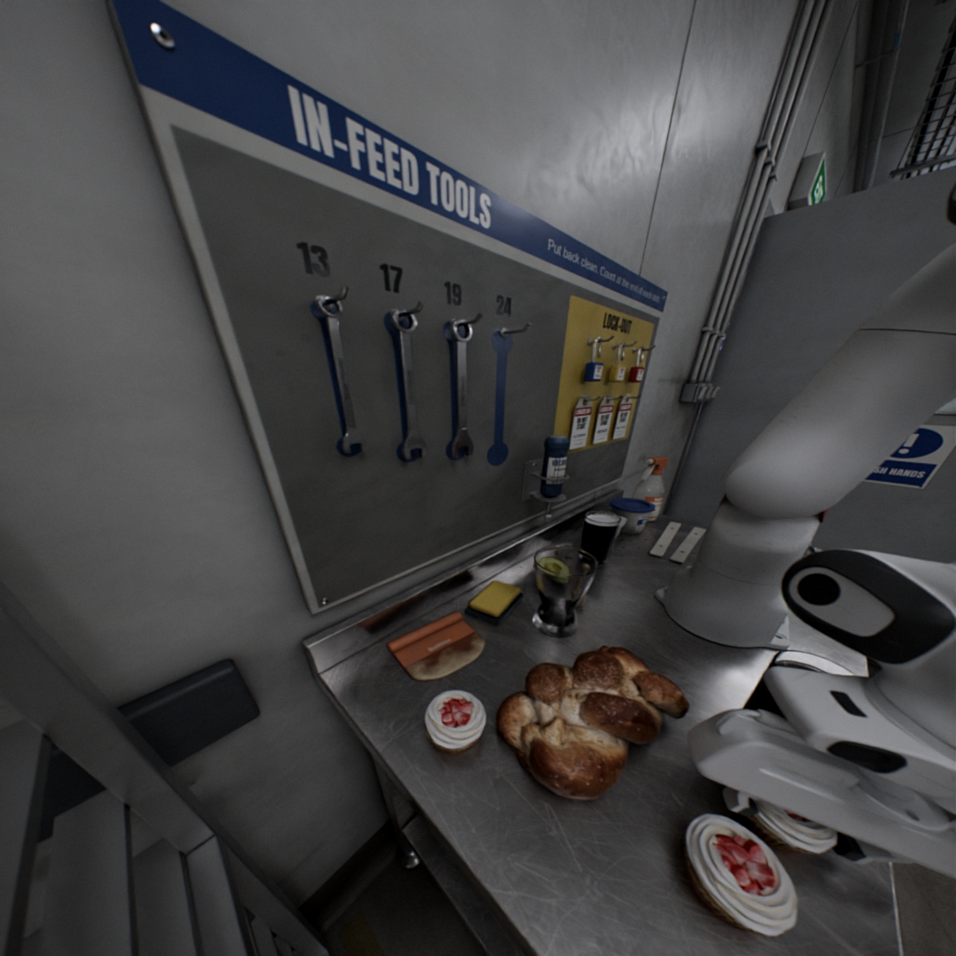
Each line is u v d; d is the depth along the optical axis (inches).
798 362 47.96
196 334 10.66
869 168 83.80
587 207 21.08
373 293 13.37
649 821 11.84
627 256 26.13
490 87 14.33
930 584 8.67
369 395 14.75
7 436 8.83
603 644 20.00
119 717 9.73
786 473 13.51
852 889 10.23
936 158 66.18
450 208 14.32
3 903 5.50
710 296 42.30
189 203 9.19
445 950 26.40
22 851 6.13
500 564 27.34
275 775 19.59
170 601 12.76
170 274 9.83
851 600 9.49
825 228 42.33
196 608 13.48
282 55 9.85
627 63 19.21
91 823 9.65
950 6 48.09
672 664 18.54
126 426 10.30
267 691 17.19
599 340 24.92
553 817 11.96
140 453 10.73
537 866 10.74
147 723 12.81
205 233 9.60
